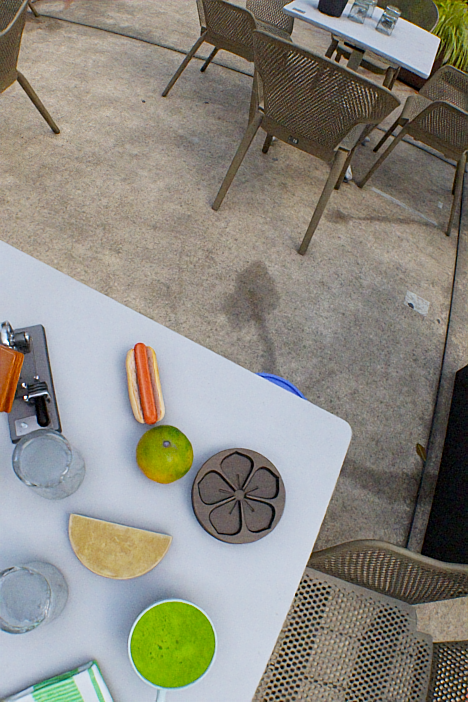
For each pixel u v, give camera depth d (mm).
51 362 603
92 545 480
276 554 549
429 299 1892
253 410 640
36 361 585
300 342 1613
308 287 1751
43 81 2066
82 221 1656
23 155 1765
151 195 1804
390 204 2167
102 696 408
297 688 706
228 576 523
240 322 1595
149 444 523
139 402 583
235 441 611
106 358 626
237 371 665
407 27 1747
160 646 413
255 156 2095
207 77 2394
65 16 2496
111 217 1697
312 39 3069
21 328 603
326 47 3045
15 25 1189
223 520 540
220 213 1841
